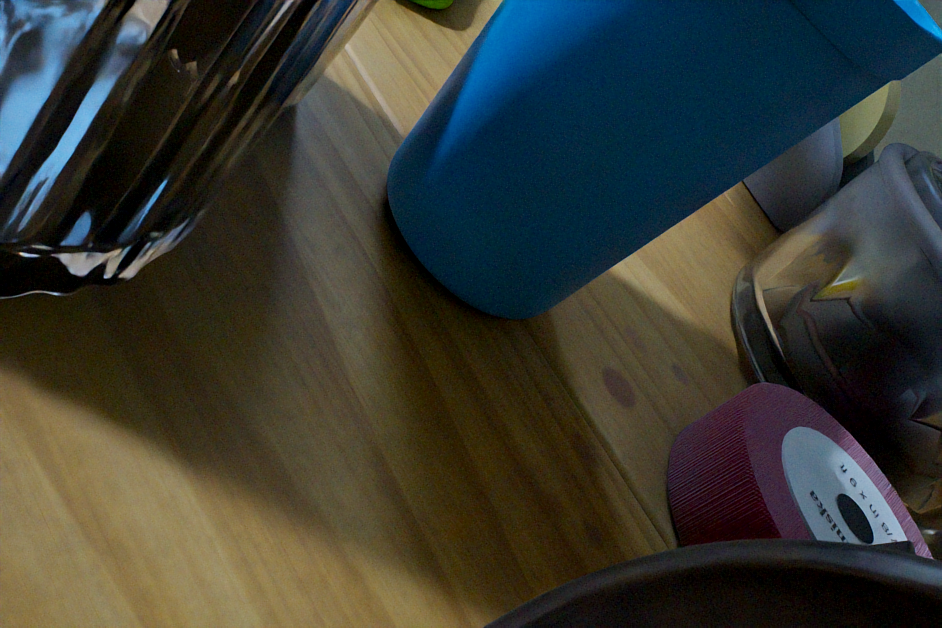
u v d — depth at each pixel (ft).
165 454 0.430
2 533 0.361
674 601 0.365
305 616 0.429
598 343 0.761
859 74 0.496
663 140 0.523
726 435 0.673
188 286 0.500
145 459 0.422
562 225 0.578
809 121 0.538
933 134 1.639
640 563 0.372
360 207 0.650
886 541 0.710
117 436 0.419
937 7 1.609
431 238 0.623
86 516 0.388
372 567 0.471
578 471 0.638
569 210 0.569
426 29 0.897
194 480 0.432
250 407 0.480
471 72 0.590
